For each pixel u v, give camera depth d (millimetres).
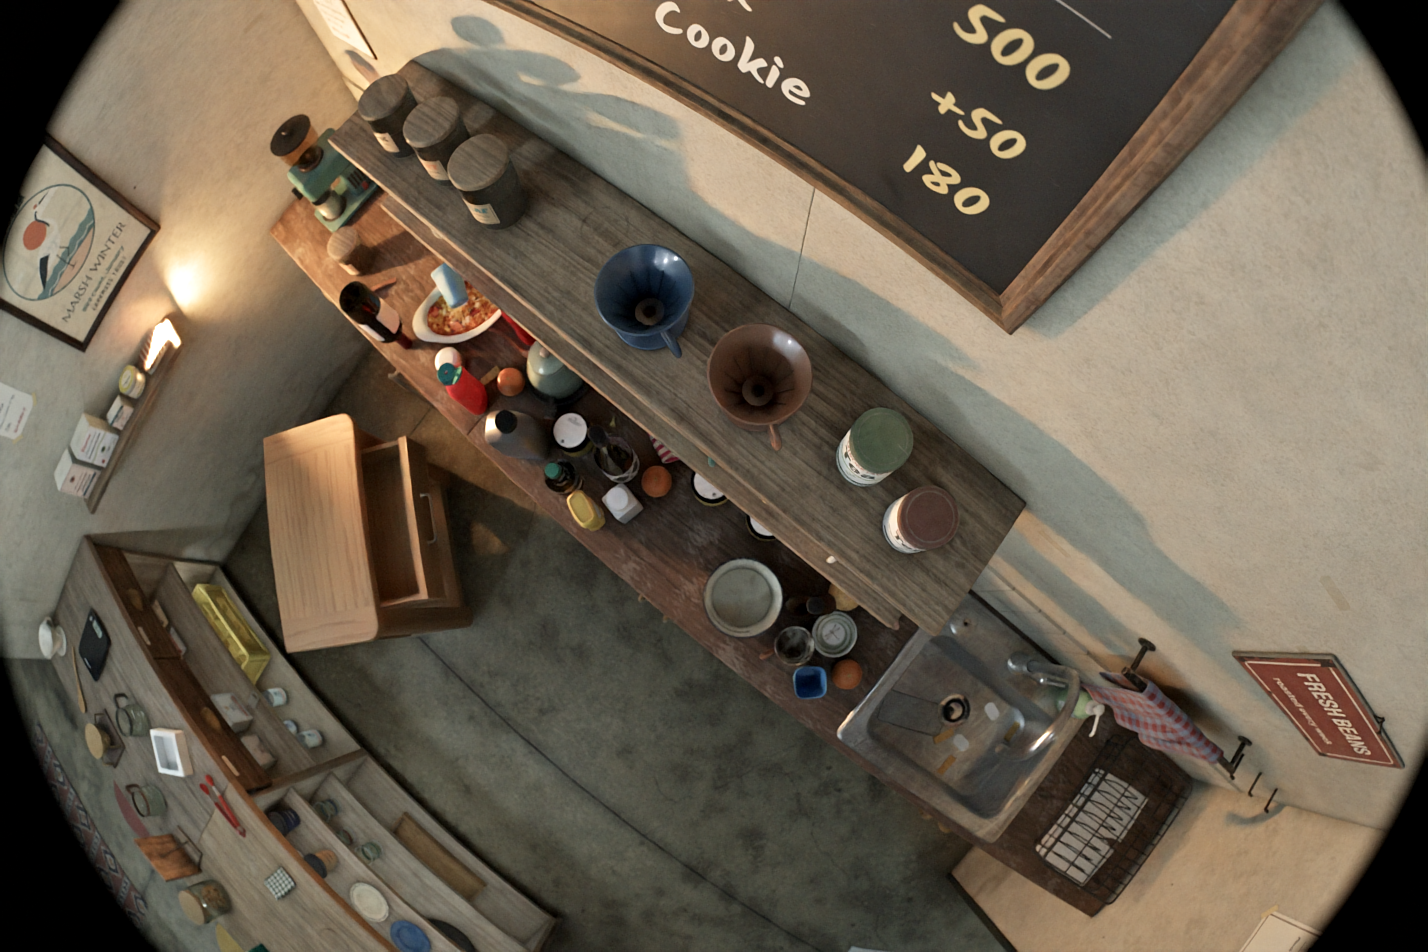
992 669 1427
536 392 1524
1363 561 393
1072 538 873
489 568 2353
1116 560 817
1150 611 852
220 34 1021
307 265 1612
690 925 2106
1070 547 902
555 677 2285
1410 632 370
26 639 1247
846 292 785
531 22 648
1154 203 355
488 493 2404
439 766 2210
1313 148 221
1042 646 1422
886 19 378
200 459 1900
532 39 724
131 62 828
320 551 1586
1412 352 239
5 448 981
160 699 1353
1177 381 470
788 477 901
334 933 1248
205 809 1296
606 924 2101
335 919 1258
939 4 337
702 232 921
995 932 1604
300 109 1441
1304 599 510
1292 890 762
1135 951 1060
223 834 1285
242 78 1184
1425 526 298
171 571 1931
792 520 892
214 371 1757
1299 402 363
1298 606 527
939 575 878
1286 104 217
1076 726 1396
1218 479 514
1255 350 371
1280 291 315
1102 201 374
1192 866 1123
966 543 885
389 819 2088
